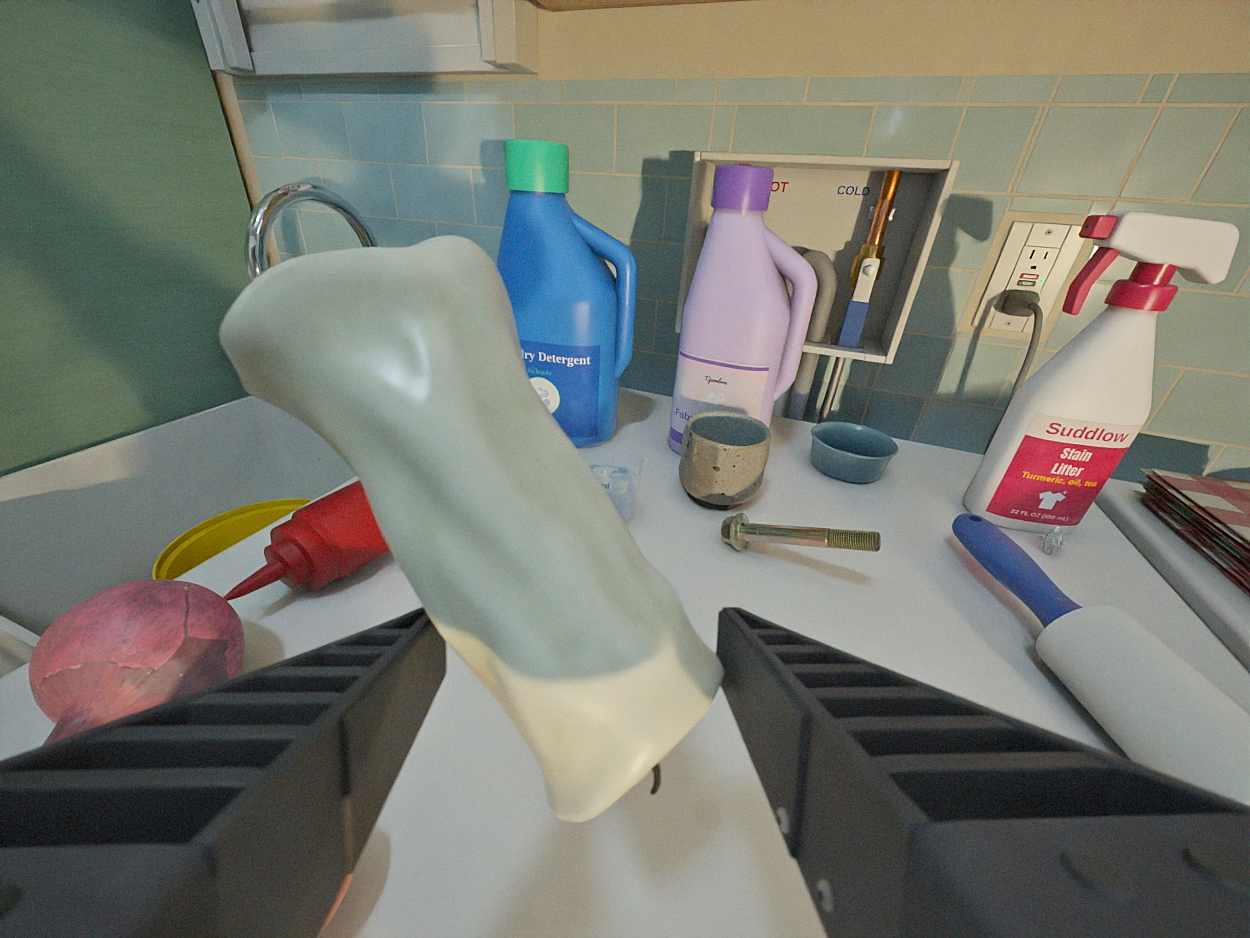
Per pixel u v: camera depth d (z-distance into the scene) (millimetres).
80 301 686
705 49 555
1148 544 436
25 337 645
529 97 643
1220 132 446
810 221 587
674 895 192
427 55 646
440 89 679
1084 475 396
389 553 359
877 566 376
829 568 371
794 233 598
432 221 776
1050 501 411
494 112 667
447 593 88
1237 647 340
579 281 441
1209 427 544
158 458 781
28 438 668
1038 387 387
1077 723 268
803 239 598
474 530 86
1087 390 368
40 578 677
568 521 91
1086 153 483
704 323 443
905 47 496
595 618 85
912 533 418
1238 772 203
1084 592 363
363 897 186
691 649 99
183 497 824
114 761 58
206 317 836
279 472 972
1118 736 245
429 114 701
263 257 603
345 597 319
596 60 598
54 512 679
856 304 556
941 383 619
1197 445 555
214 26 704
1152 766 228
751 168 394
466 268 95
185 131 754
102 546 734
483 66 627
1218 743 212
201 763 58
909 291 514
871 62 510
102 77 658
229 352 88
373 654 83
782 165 539
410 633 91
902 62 502
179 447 806
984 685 286
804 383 625
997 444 421
